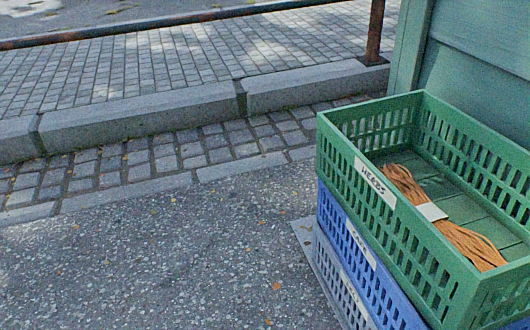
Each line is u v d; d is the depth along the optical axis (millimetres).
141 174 1336
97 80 1774
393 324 588
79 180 1335
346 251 744
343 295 797
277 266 969
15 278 993
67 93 1673
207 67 1817
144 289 938
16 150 1441
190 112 1558
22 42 1300
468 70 687
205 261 998
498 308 462
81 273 992
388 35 2023
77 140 1488
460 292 424
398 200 503
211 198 1204
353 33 2089
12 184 1350
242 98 1603
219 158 1385
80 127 1462
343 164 645
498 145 603
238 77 1694
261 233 1066
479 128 632
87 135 1488
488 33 624
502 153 599
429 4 723
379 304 629
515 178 637
